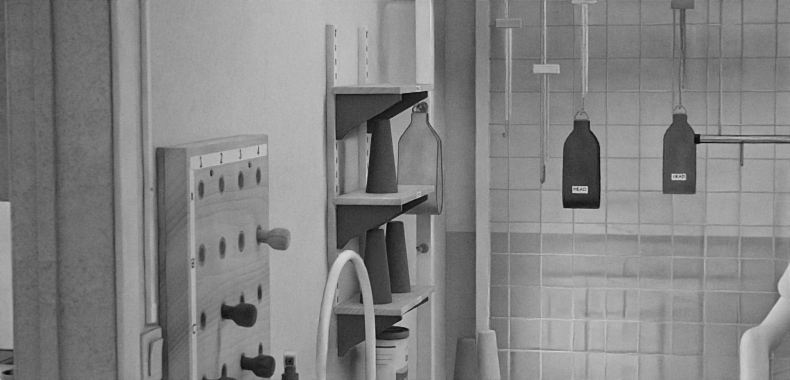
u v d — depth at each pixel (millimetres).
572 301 5184
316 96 3756
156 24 2760
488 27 5156
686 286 5170
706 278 5156
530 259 5266
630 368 5227
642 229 5185
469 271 5311
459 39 5258
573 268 5175
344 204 3820
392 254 4063
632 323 5215
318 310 3797
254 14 3291
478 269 5221
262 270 3185
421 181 4213
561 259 5246
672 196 5093
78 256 2594
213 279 2900
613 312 5225
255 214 3136
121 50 2573
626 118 5168
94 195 2581
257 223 3150
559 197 5231
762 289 5122
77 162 2582
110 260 2584
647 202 5175
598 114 5185
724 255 5138
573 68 5125
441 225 5248
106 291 2589
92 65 2564
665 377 5207
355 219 3856
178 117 2869
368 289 3674
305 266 3683
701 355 5111
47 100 2571
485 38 5158
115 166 2580
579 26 5176
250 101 3272
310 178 3715
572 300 5184
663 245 5175
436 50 5131
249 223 3100
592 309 5238
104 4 2552
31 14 2578
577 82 5191
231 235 2996
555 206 5236
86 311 2599
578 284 5241
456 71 5268
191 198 2781
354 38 4099
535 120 5228
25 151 2599
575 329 5254
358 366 4183
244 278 3074
